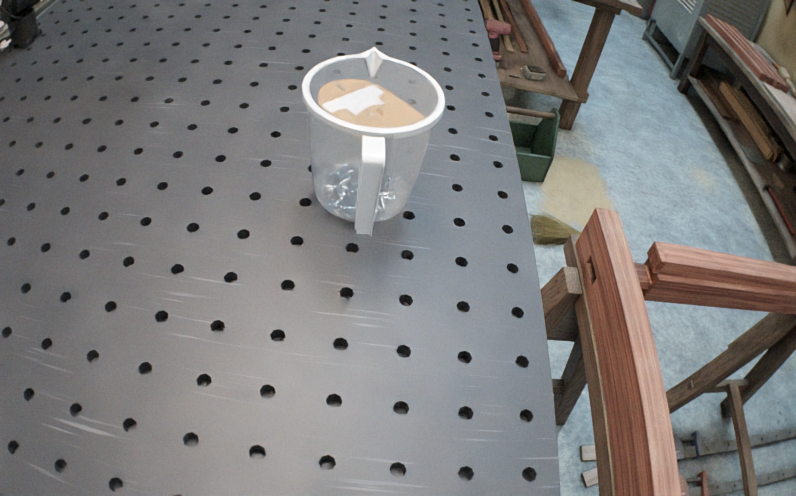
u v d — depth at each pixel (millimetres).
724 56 2345
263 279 454
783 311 881
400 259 487
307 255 477
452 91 689
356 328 434
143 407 360
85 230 462
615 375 709
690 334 1598
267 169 545
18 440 315
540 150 2016
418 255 493
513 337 446
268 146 569
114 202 490
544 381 419
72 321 396
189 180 522
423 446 373
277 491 336
